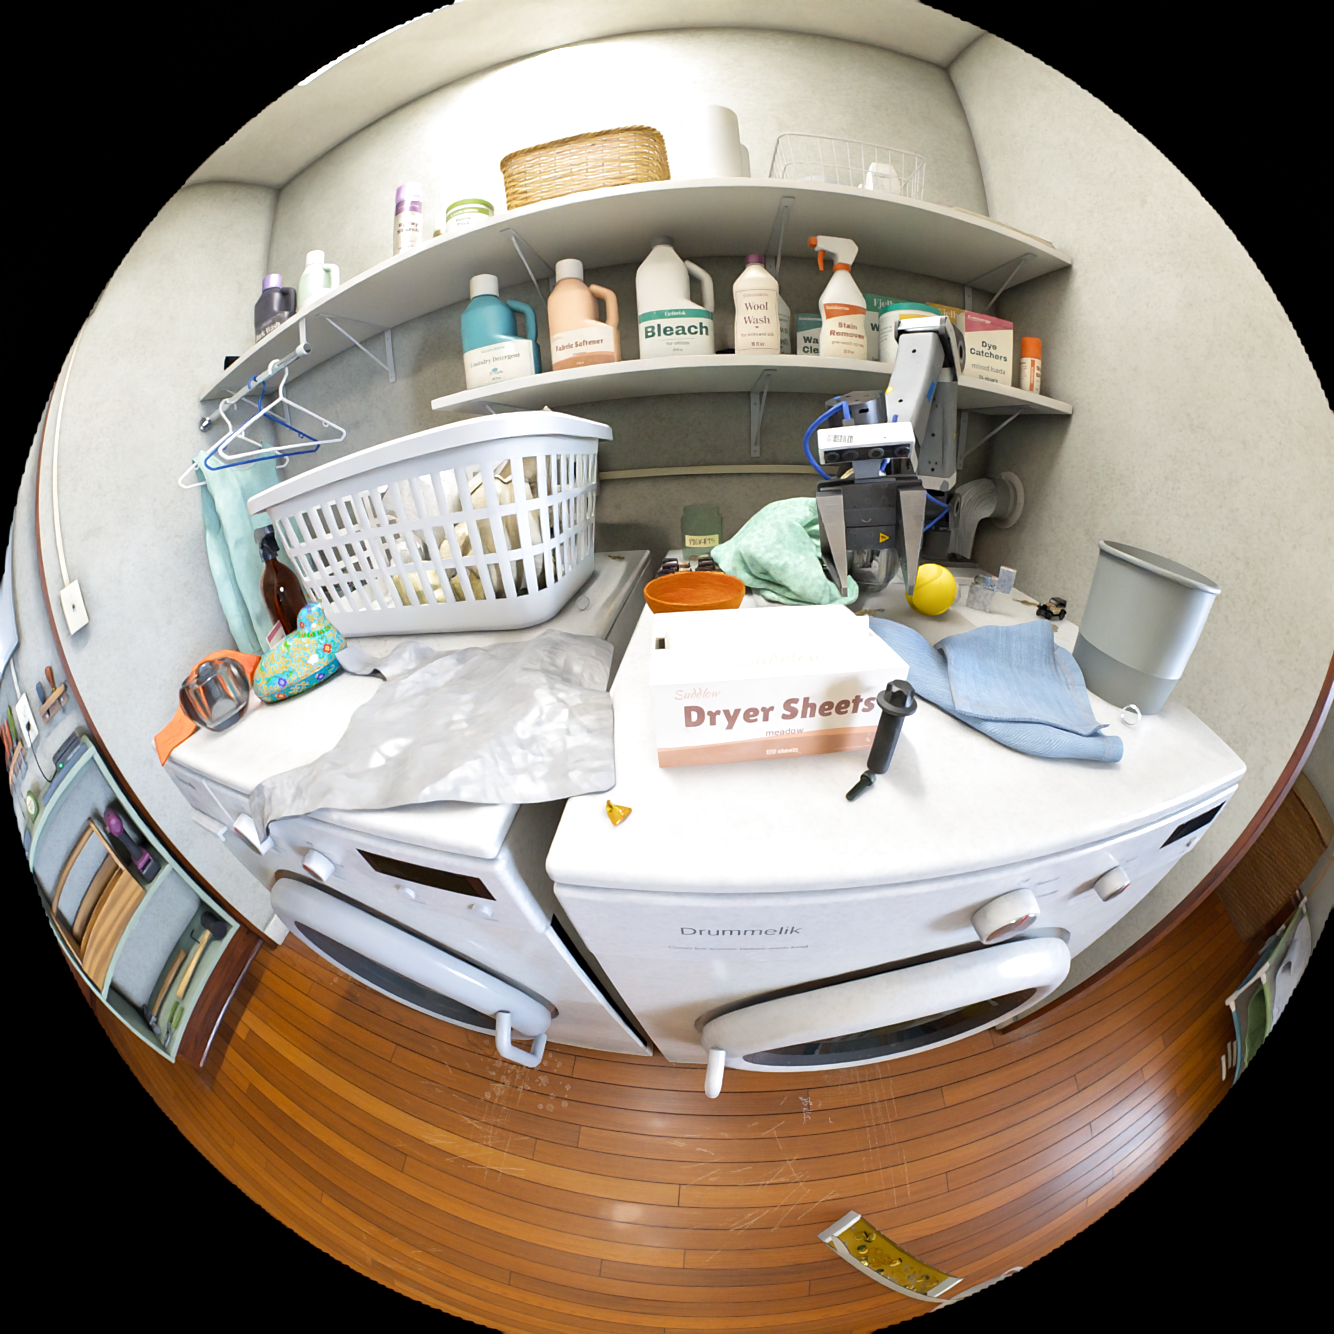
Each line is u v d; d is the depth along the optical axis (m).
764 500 0.953
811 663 0.249
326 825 0.236
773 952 0.240
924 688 0.314
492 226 0.435
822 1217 0.314
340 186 0.424
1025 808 0.203
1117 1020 0.459
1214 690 0.286
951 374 0.443
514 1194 0.357
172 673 0.571
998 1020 0.356
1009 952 0.245
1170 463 0.323
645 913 0.214
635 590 0.693
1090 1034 0.473
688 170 0.425
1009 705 0.282
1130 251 0.200
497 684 0.349
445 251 0.469
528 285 0.699
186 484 0.551
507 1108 0.549
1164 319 0.218
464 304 0.713
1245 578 0.218
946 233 0.429
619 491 0.961
